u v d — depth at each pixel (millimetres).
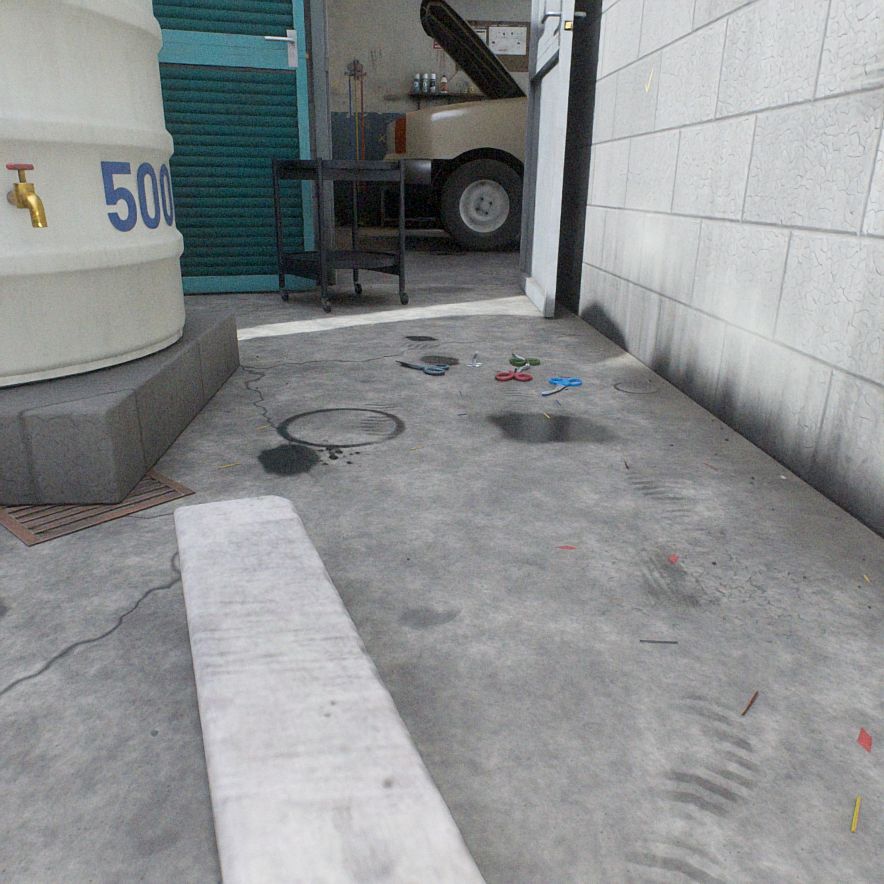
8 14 1064
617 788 623
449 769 640
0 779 623
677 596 916
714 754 662
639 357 2149
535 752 661
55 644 805
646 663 787
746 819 594
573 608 887
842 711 719
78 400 1139
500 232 5528
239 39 2988
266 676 570
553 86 2801
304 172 3060
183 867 546
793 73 1306
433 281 3849
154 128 1364
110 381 1249
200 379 1614
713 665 785
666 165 1922
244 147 3128
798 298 1296
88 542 1032
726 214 1575
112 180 1258
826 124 1207
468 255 5287
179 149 3064
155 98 1392
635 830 582
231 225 3233
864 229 1112
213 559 746
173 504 1157
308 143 3196
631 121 2204
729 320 1565
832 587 942
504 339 2428
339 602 674
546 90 2979
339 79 8104
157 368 1342
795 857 561
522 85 8238
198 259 3223
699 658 796
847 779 636
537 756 656
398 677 759
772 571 980
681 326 1830
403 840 430
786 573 975
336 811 449
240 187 3198
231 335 1920
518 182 5414
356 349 2251
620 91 2309
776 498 1211
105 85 1221
